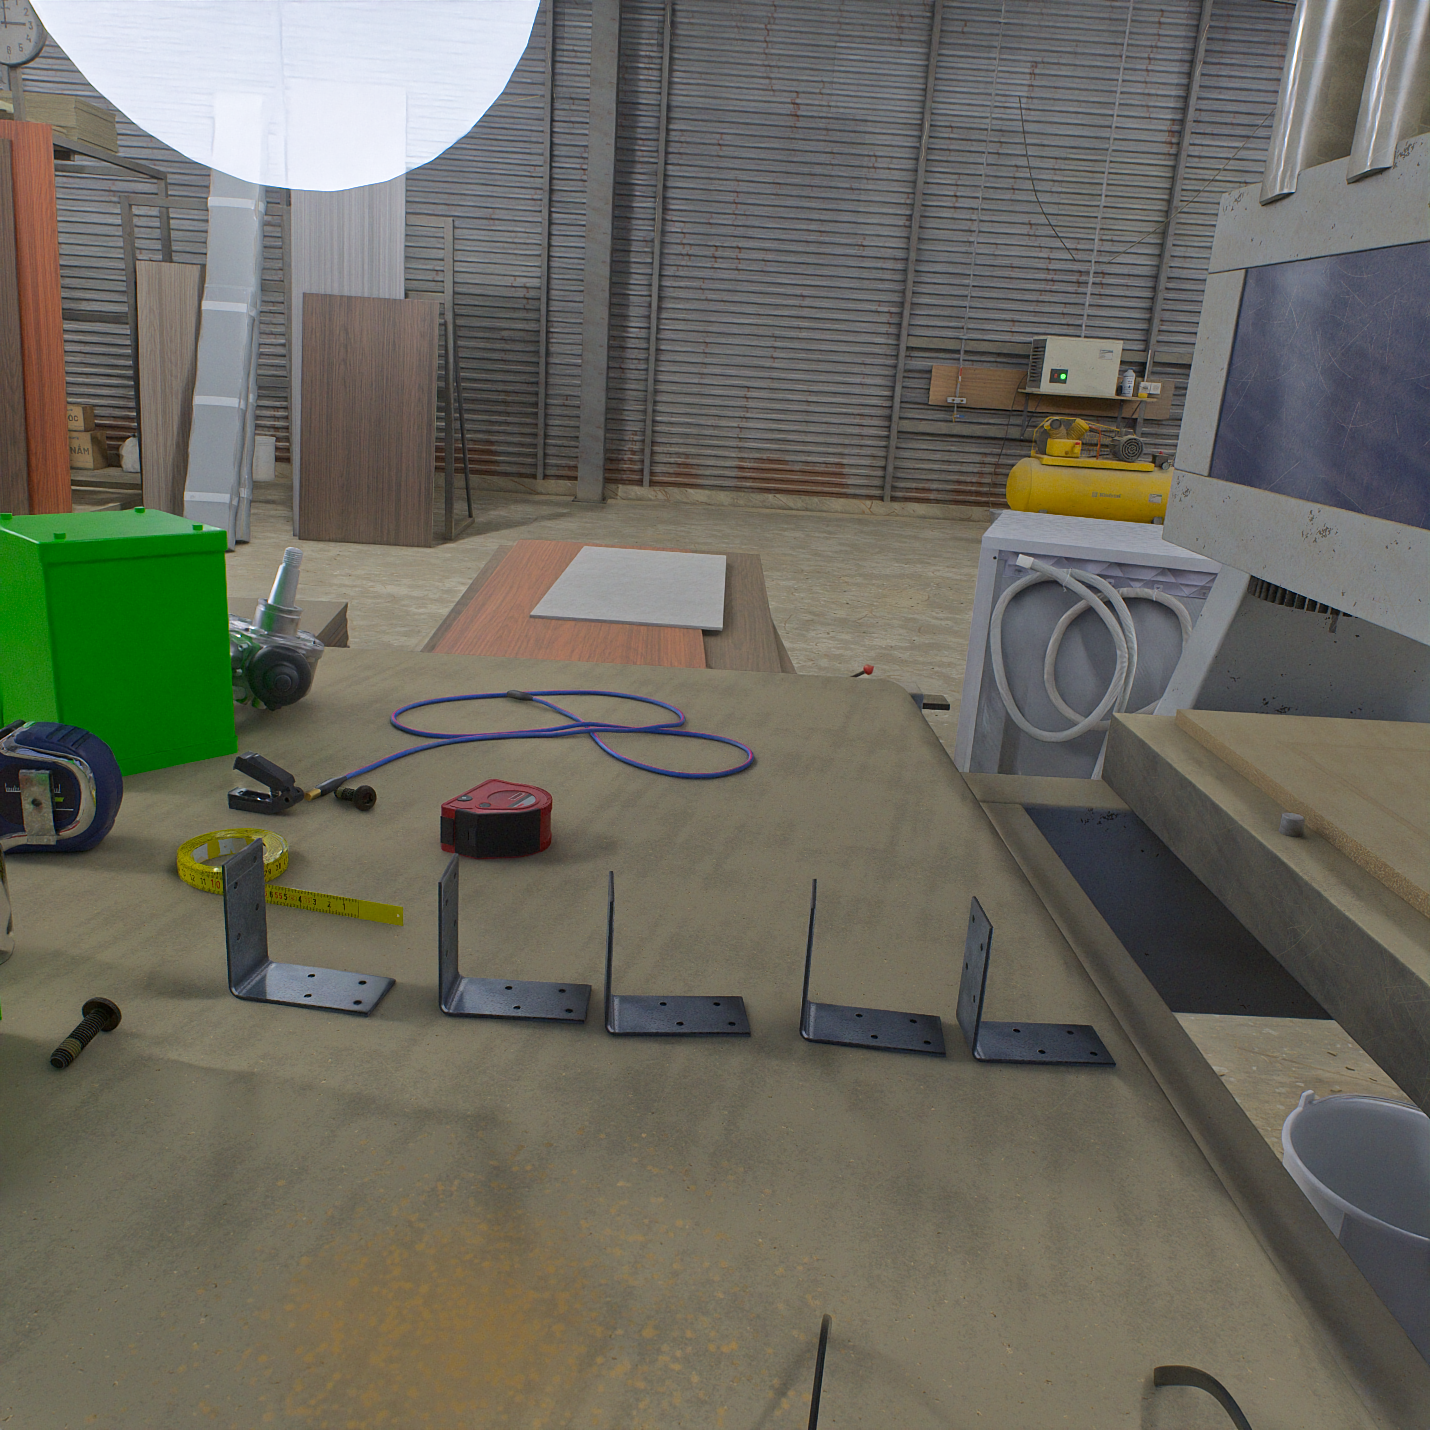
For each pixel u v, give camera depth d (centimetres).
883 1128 57.7
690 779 102.9
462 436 789.7
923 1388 43.2
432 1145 54.4
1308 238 94.3
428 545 728.0
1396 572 80.3
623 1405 41.7
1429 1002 79.0
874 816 97.3
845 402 1008.0
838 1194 52.9
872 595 674.0
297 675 107.4
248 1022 62.9
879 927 78.2
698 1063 62.0
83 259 966.9
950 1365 44.3
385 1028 63.2
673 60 932.9
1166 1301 48.1
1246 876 104.5
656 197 952.0
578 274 976.8
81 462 972.8
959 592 700.8
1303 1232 67.2
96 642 91.2
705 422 1010.8
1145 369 998.0
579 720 115.7
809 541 857.8
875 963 73.5
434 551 718.4
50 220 639.9
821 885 83.9
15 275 642.6
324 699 118.2
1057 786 137.3
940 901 82.7
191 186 952.7
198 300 713.4
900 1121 58.3
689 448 1019.1
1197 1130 75.7
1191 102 939.2
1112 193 964.2
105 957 68.3
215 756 100.6
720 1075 61.1
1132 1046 68.7
